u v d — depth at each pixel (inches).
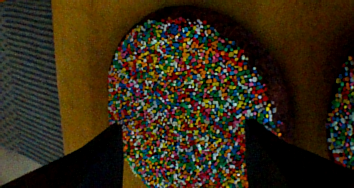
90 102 9.71
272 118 6.80
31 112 64.27
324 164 4.17
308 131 6.97
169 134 7.98
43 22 57.08
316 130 6.89
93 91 9.56
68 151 10.68
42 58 59.25
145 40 7.70
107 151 5.11
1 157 73.83
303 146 7.10
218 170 7.60
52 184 3.96
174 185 8.29
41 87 61.16
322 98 6.68
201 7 7.45
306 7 6.42
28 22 58.89
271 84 6.73
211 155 7.60
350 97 5.93
